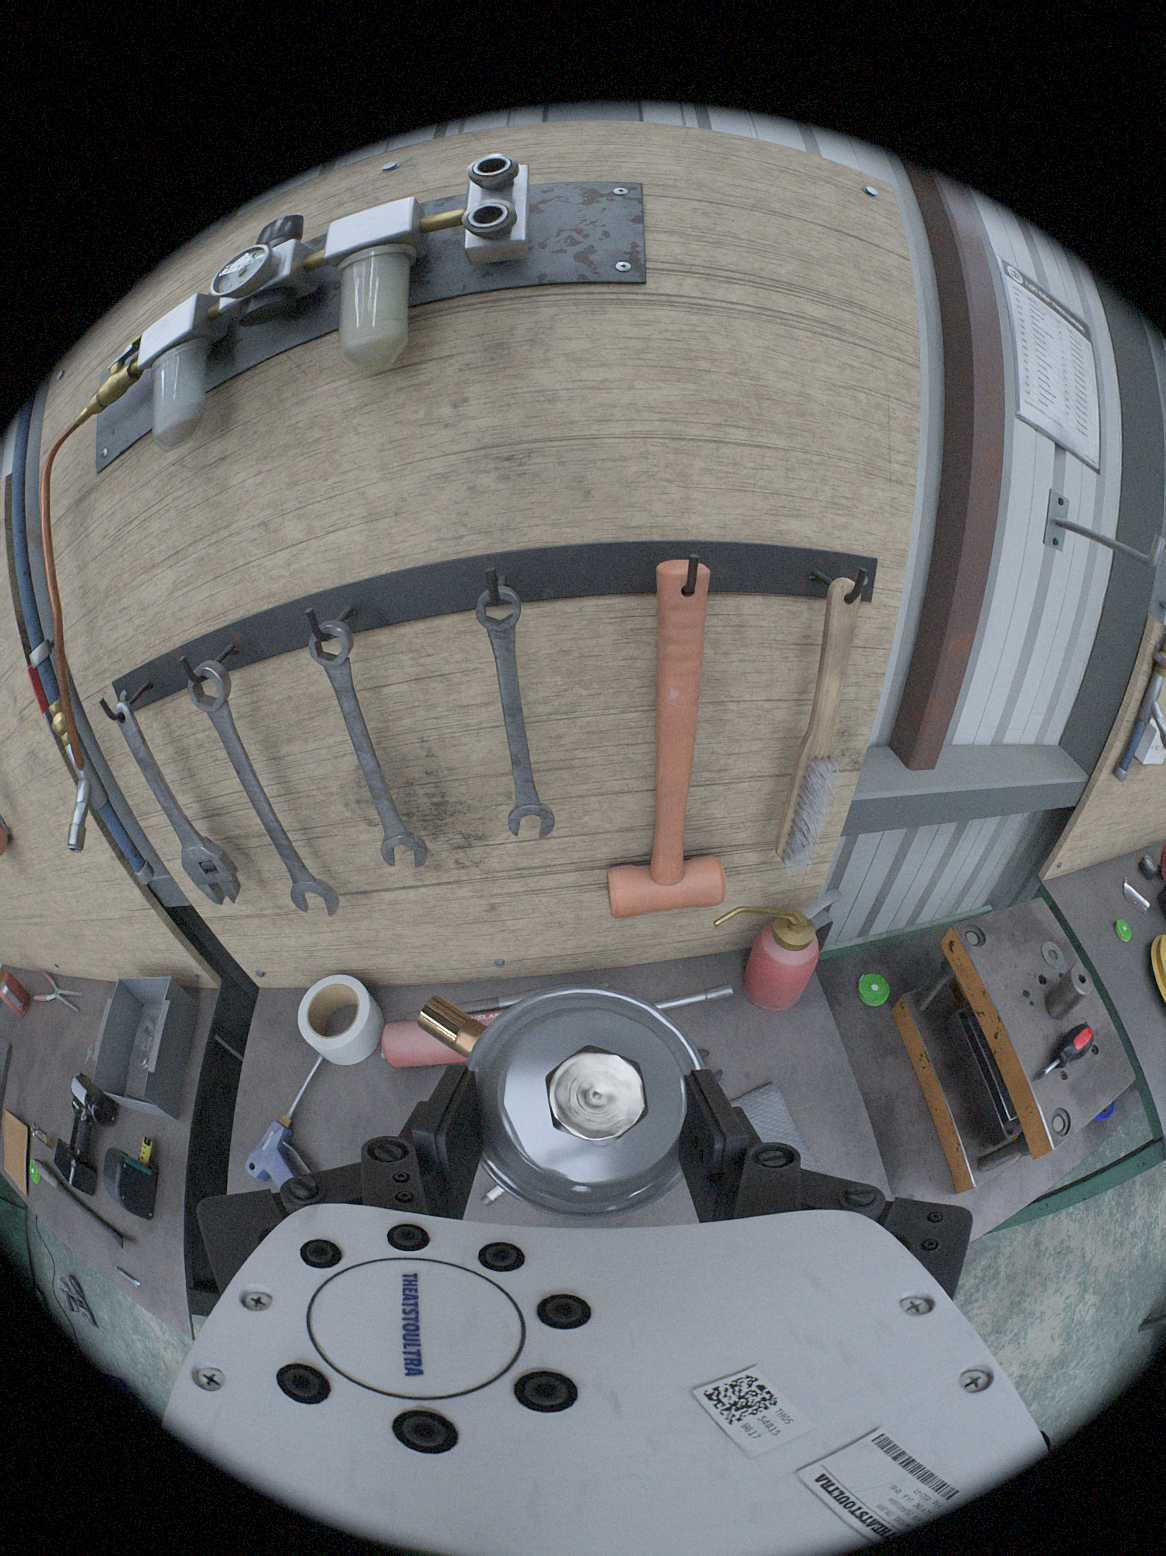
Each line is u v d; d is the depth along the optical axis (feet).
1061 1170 1.260
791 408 0.789
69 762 0.978
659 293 0.564
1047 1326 1.494
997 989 1.390
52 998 1.587
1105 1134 2.607
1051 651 1.710
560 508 0.940
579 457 0.859
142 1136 1.239
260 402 0.551
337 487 0.787
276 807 1.340
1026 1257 2.324
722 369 0.720
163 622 0.842
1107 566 1.335
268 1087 1.618
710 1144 0.327
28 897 1.263
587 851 1.654
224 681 0.876
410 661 1.133
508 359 0.661
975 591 1.319
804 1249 0.169
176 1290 0.710
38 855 1.134
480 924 1.831
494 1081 0.444
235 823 1.345
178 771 1.160
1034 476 1.097
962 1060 1.677
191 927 2.197
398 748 1.294
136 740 0.882
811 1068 1.754
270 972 1.904
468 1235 0.181
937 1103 1.628
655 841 1.504
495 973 2.058
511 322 0.590
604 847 1.653
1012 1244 2.512
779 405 0.785
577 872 1.713
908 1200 0.240
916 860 2.618
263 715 1.129
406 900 1.696
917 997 1.948
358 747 1.095
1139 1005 1.607
